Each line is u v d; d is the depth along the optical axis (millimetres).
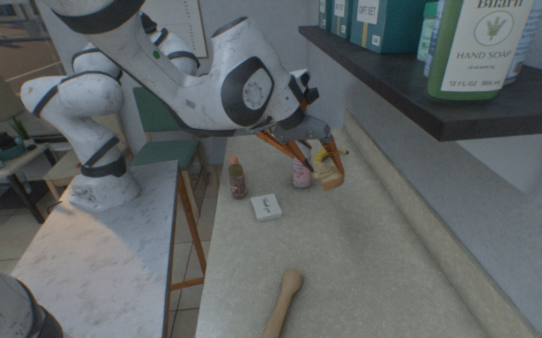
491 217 534
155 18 2081
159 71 445
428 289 638
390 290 640
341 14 762
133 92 2192
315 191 970
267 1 2092
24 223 2314
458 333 555
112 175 878
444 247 658
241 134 2410
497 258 528
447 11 278
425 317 585
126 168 921
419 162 766
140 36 406
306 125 564
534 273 455
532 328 459
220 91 414
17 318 389
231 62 428
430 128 292
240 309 617
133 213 877
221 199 955
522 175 424
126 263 710
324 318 592
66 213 892
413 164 798
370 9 574
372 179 1016
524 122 276
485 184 541
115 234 801
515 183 431
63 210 905
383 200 913
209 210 2349
